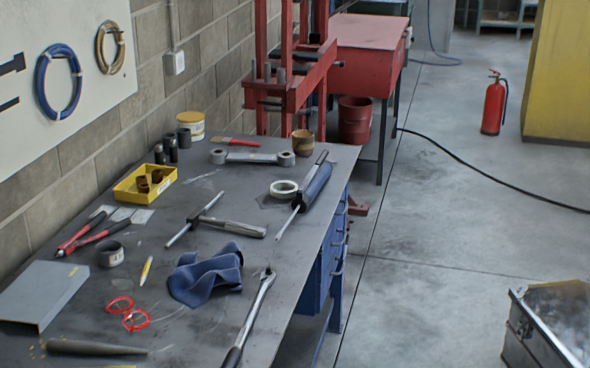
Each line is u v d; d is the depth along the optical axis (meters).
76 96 2.050
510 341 2.795
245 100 2.950
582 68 4.746
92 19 2.134
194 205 2.238
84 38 2.101
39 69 1.855
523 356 2.696
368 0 5.371
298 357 2.599
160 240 2.032
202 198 2.284
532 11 8.348
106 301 1.752
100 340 1.612
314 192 2.249
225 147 2.685
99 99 2.234
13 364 1.532
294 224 2.131
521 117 5.276
